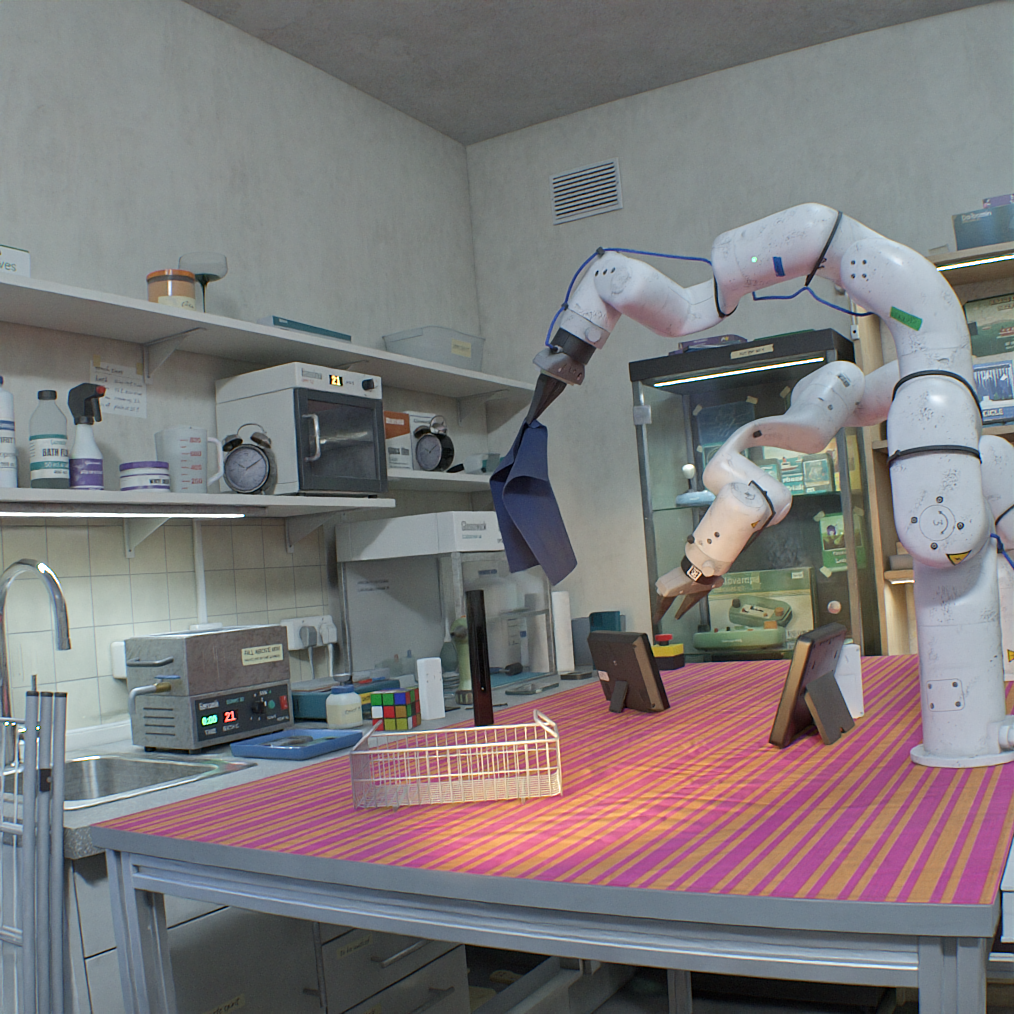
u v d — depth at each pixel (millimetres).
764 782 1133
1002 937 706
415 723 2005
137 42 2248
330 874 958
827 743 1306
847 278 1179
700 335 3021
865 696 1693
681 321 1461
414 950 1813
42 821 1241
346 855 963
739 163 2957
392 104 3080
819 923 728
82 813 1349
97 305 1881
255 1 2418
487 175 3402
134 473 1914
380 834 1038
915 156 2695
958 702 1106
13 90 1957
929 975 695
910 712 1488
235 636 1917
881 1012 2358
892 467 1092
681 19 2667
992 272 2493
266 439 2189
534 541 1518
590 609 3199
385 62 2807
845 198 2798
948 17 2636
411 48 2739
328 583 2667
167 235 2297
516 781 1119
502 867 890
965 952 683
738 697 1831
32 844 1221
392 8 2519
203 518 2262
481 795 1151
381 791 1255
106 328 2052
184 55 2373
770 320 2912
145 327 2076
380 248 2987
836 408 1650
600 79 3010
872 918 708
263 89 2608
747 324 2947
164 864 1089
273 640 2004
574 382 1562
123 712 2071
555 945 849
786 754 1278
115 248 2166
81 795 1806
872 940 717
